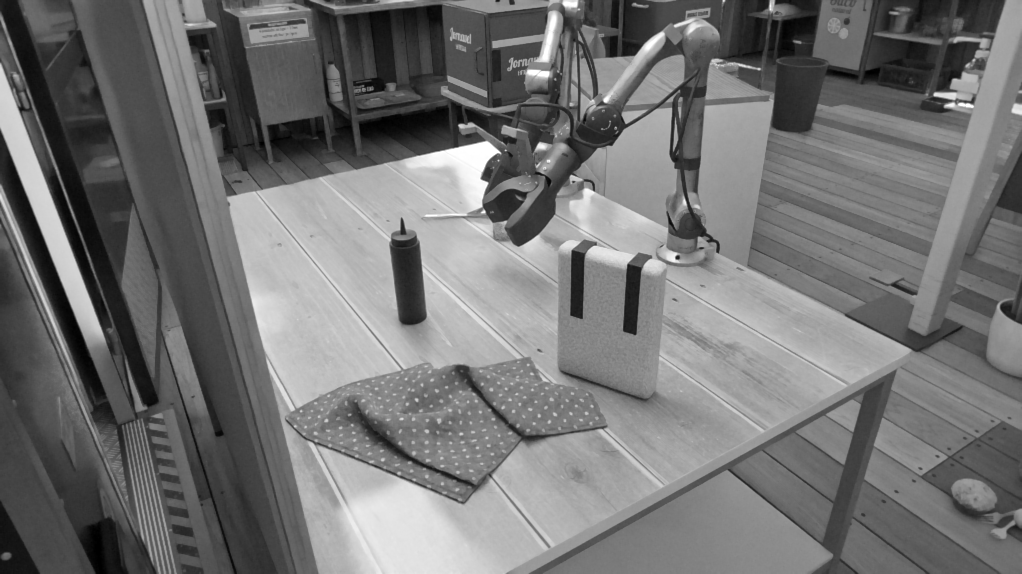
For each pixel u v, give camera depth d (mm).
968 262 2978
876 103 5143
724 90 2524
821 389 1109
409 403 1072
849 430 2087
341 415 1056
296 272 1501
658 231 1634
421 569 832
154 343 2442
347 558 849
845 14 5564
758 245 3169
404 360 1207
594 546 1464
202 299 594
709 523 1509
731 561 1422
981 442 2026
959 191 2233
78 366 2179
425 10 4900
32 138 1843
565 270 1061
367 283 1450
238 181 4053
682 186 1355
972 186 2197
